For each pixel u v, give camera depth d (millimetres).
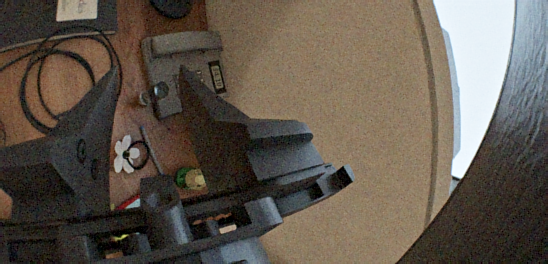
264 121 66
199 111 85
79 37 208
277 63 491
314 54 448
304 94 483
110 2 243
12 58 87
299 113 501
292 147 71
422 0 339
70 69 206
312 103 481
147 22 353
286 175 64
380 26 368
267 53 495
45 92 164
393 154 427
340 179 99
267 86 519
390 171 438
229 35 528
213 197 68
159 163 389
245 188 64
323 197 88
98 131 59
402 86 383
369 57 398
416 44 345
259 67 515
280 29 464
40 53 142
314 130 496
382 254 494
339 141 476
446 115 389
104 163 66
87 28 212
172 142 427
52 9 132
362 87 422
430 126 374
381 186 455
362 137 450
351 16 388
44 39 136
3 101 83
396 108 401
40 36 126
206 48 434
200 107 83
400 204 443
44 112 165
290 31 456
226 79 514
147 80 369
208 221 54
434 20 342
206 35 418
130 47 322
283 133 65
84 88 237
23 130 126
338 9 395
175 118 439
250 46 510
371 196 472
